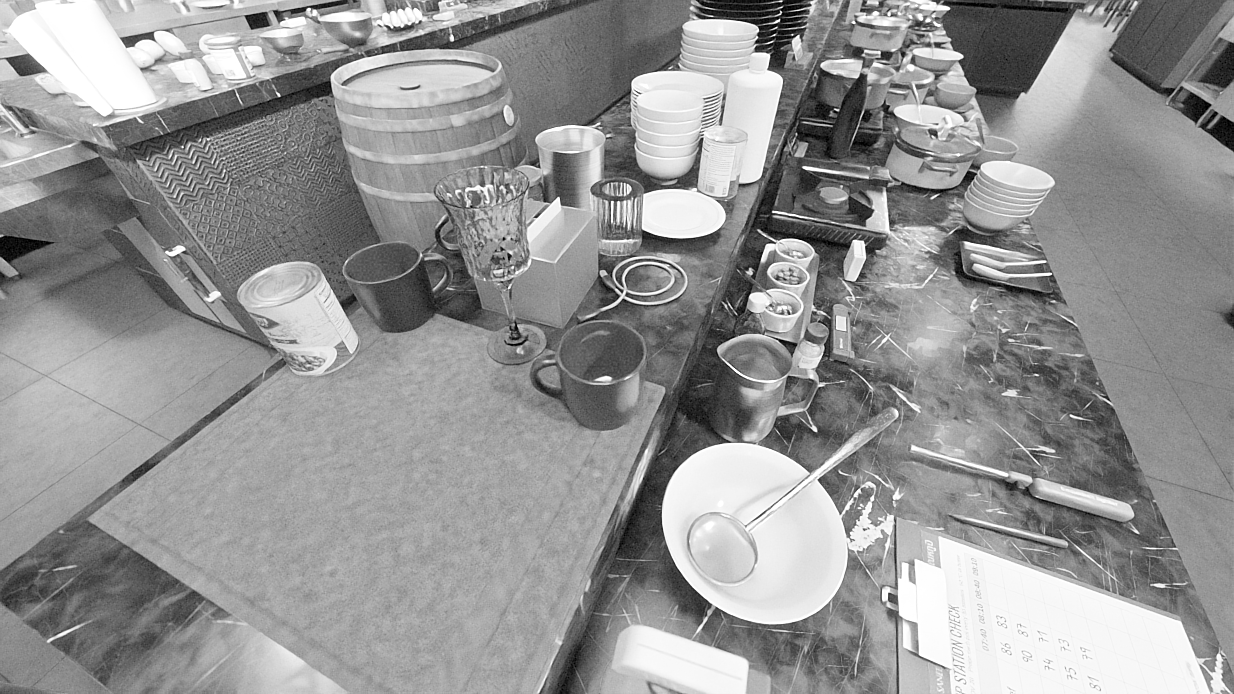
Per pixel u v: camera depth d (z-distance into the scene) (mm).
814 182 1182
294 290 453
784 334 876
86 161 1331
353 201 1959
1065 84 4807
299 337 464
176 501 398
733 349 671
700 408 752
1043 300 962
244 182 1556
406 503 398
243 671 315
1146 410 1724
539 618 335
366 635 327
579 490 408
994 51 4257
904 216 1214
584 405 416
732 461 612
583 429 454
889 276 1020
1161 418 1698
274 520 387
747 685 273
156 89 1417
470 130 1530
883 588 554
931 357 839
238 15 2749
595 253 613
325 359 493
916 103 1767
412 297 524
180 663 318
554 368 514
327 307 474
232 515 390
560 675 459
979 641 515
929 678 490
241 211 1572
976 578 563
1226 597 1261
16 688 506
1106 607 540
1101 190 3040
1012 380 800
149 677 312
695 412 746
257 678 312
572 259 541
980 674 493
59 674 1121
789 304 905
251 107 1514
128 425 1648
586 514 392
